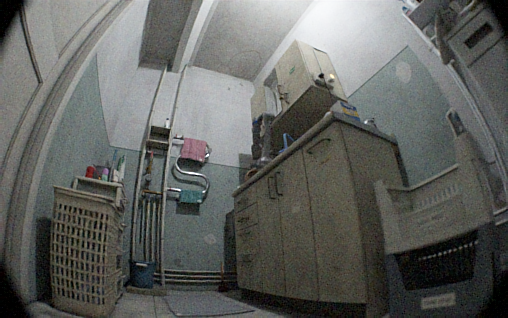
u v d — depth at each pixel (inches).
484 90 13.06
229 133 108.75
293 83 63.38
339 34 66.74
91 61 37.41
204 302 47.55
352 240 27.11
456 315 10.66
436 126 34.55
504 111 10.78
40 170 22.89
